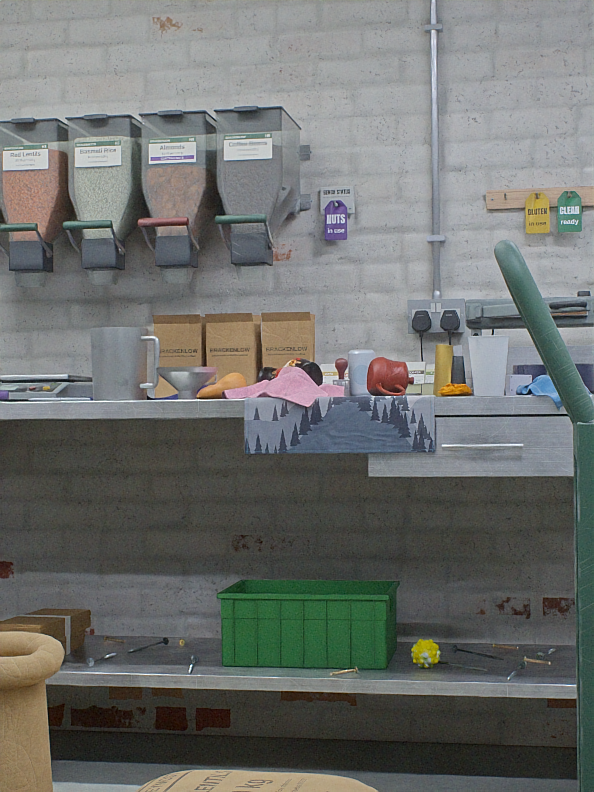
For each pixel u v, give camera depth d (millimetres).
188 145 3441
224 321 3580
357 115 3684
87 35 3823
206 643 3573
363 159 3672
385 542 3639
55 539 3812
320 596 3183
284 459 3695
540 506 3570
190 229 3375
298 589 3482
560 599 3554
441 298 3607
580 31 3576
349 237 3678
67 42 3839
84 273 3819
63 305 3824
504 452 2960
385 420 2990
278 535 3696
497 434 2963
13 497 3841
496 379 2999
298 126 3612
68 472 3812
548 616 3558
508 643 3577
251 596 3208
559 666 3188
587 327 3554
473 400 2963
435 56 3615
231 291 3733
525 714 3567
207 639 3641
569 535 3553
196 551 3734
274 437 3036
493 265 3601
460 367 3210
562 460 2937
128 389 3204
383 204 3668
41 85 3848
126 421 3780
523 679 3029
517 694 2981
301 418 3025
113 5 3813
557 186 3581
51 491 3815
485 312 3256
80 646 3542
